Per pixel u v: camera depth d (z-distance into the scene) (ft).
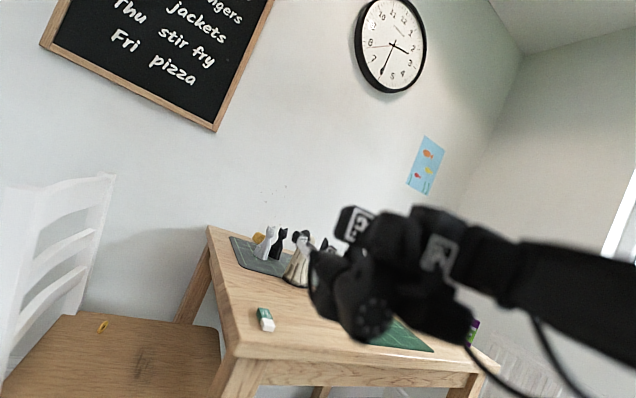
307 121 3.741
